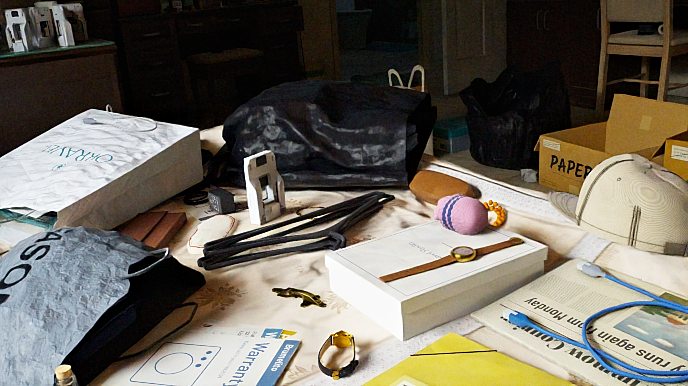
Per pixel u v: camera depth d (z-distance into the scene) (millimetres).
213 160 1560
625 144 2904
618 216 942
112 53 2210
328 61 5650
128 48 4332
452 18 4787
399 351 824
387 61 6951
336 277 968
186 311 965
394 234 1029
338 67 5700
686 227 930
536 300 888
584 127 2925
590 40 4094
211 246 1115
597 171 1009
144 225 1255
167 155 1395
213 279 1061
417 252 960
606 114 4019
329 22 5568
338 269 949
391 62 6857
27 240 923
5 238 1258
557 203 1076
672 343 758
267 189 1312
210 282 1052
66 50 2133
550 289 907
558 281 922
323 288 1003
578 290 893
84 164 1281
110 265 873
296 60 4986
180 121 4778
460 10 4829
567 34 4226
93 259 879
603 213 960
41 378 762
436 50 6222
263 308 957
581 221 1000
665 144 2275
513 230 1145
